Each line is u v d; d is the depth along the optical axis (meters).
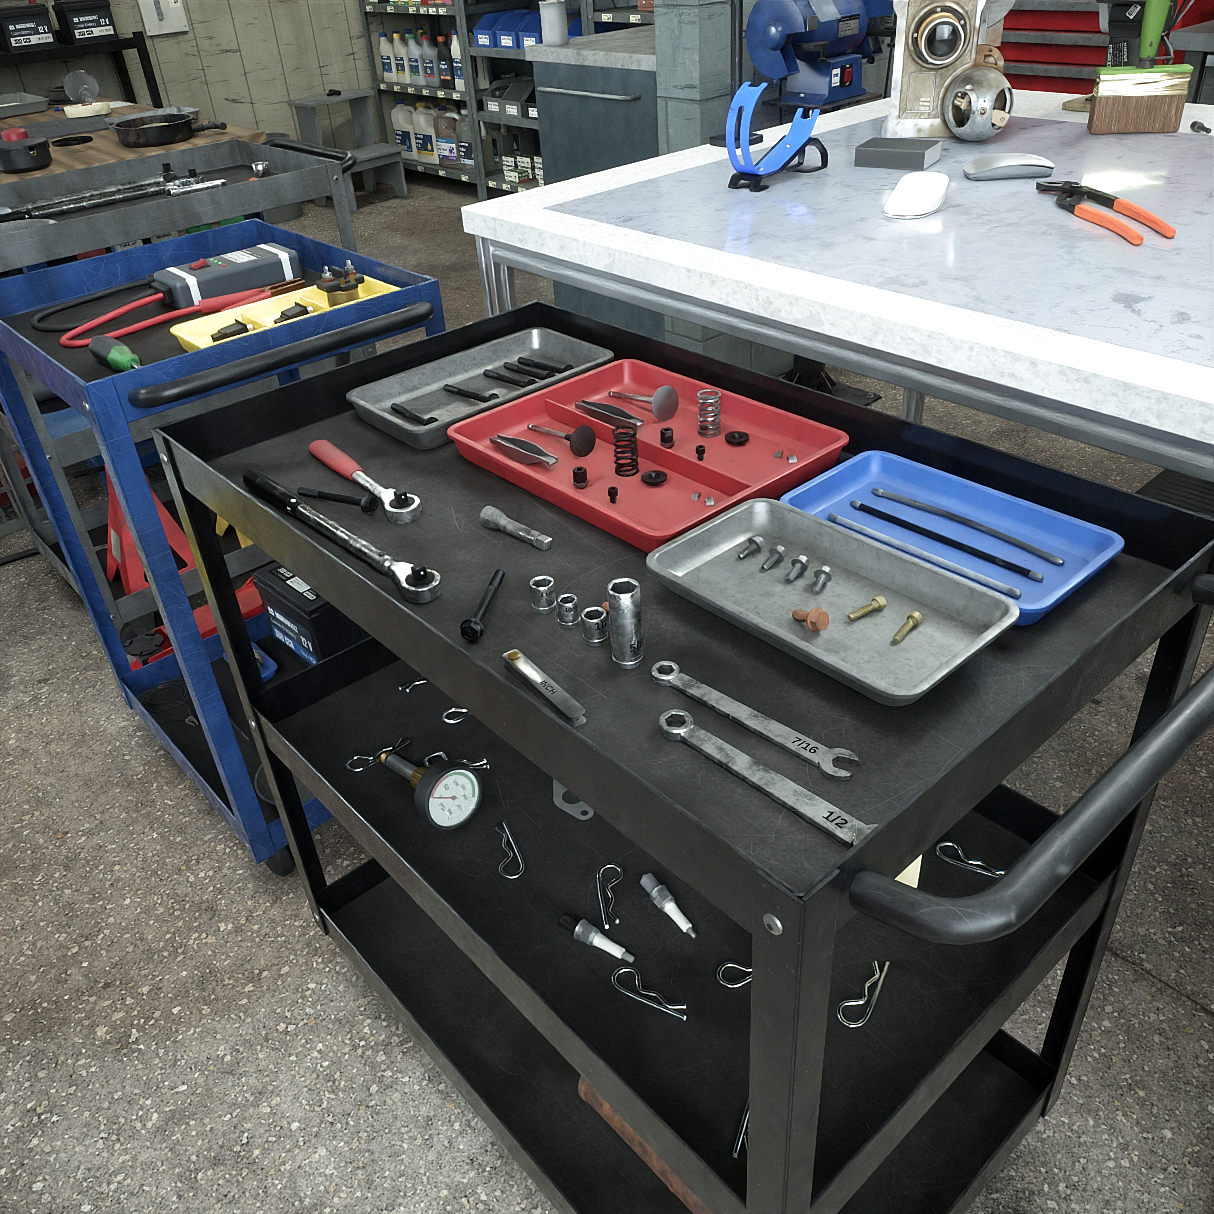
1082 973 1.038
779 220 1.247
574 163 3.065
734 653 0.739
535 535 0.872
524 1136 1.151
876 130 1.647
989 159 1.342
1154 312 0.920
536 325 1.267
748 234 1.206
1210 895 1.508
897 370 0.989
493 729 0.689
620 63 2.767
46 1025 1.451
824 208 1.279
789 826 0.601
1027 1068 1.158
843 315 0.991
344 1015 1.434
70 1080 1.379
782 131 1.692
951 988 0.888
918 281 1.030
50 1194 1.256
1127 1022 1.352
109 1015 1.458
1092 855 0.962
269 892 1.624
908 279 1.037
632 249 1.188
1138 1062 1.307
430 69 5.198
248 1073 1.371
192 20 4.884
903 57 1.526
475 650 0.761
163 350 1.329
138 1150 1.294
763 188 1.374
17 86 4.534
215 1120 1.320
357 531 0.919
